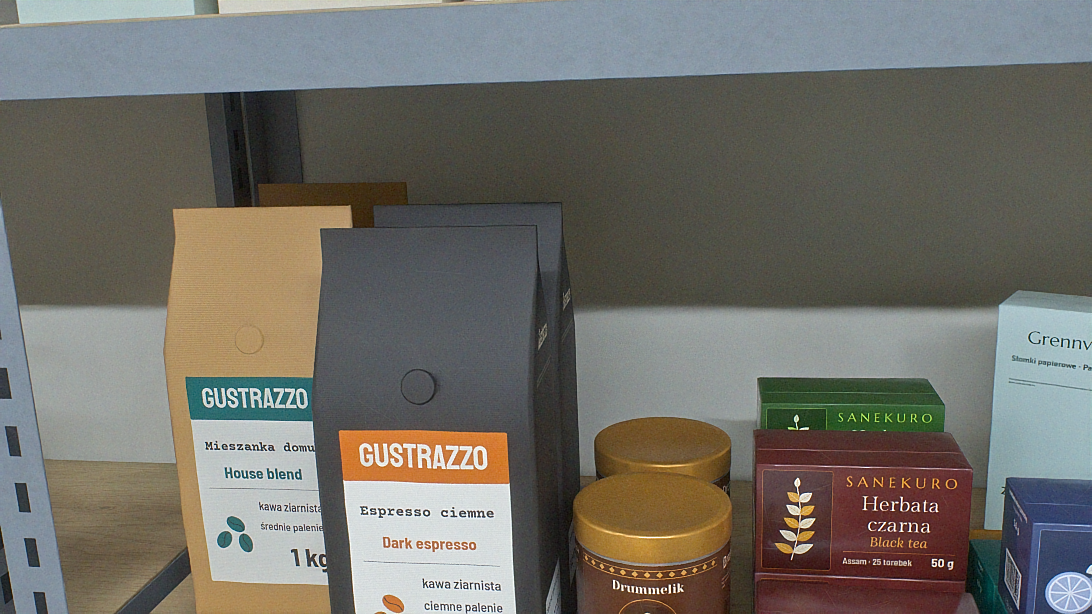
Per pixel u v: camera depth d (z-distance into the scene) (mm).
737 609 806
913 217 965
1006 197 948
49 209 1112
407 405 627
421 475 636
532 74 546
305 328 749
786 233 988
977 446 1007
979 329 980
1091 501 606
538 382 634
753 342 1019
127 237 1104
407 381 626
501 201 1027
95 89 589
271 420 760
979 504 971
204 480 779
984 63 508
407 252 650
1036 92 922
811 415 795
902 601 657
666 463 731
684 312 1023
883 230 973
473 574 648
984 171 945
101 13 601
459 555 646
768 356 1020
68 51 586
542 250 734
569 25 537
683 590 633
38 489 658
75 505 1049
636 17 530
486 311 634
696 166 987
